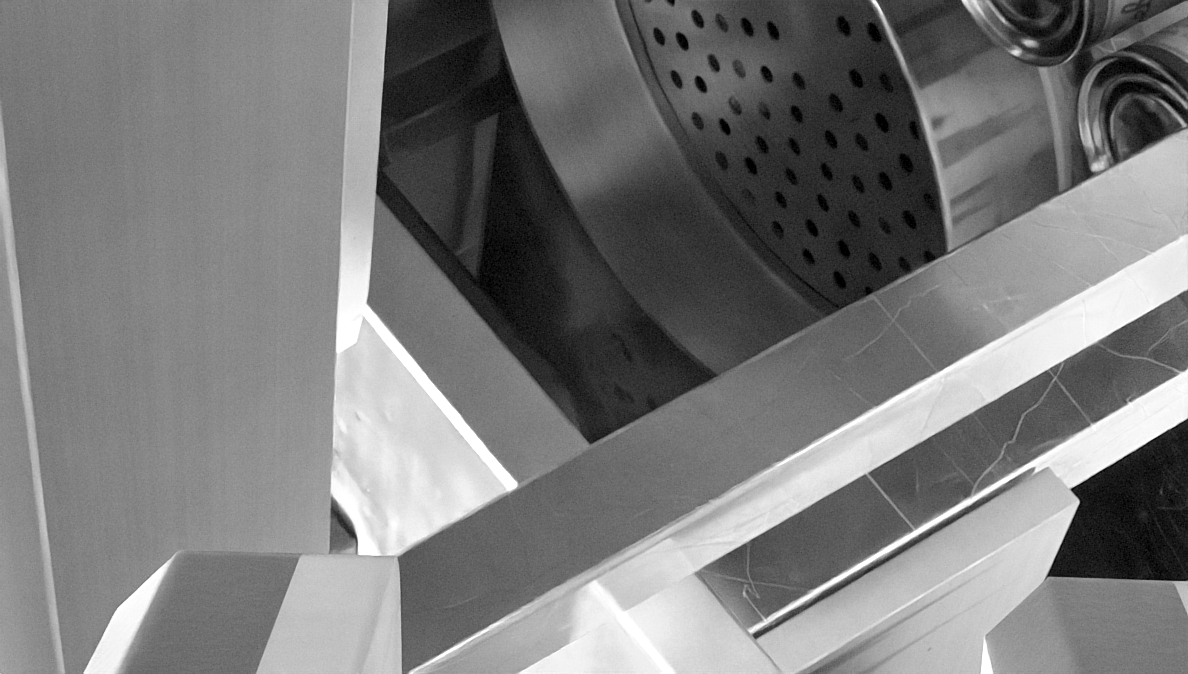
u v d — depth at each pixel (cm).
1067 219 86.1
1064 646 8.8
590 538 78.5
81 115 48.4
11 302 45.5
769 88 147.5
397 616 9.4
